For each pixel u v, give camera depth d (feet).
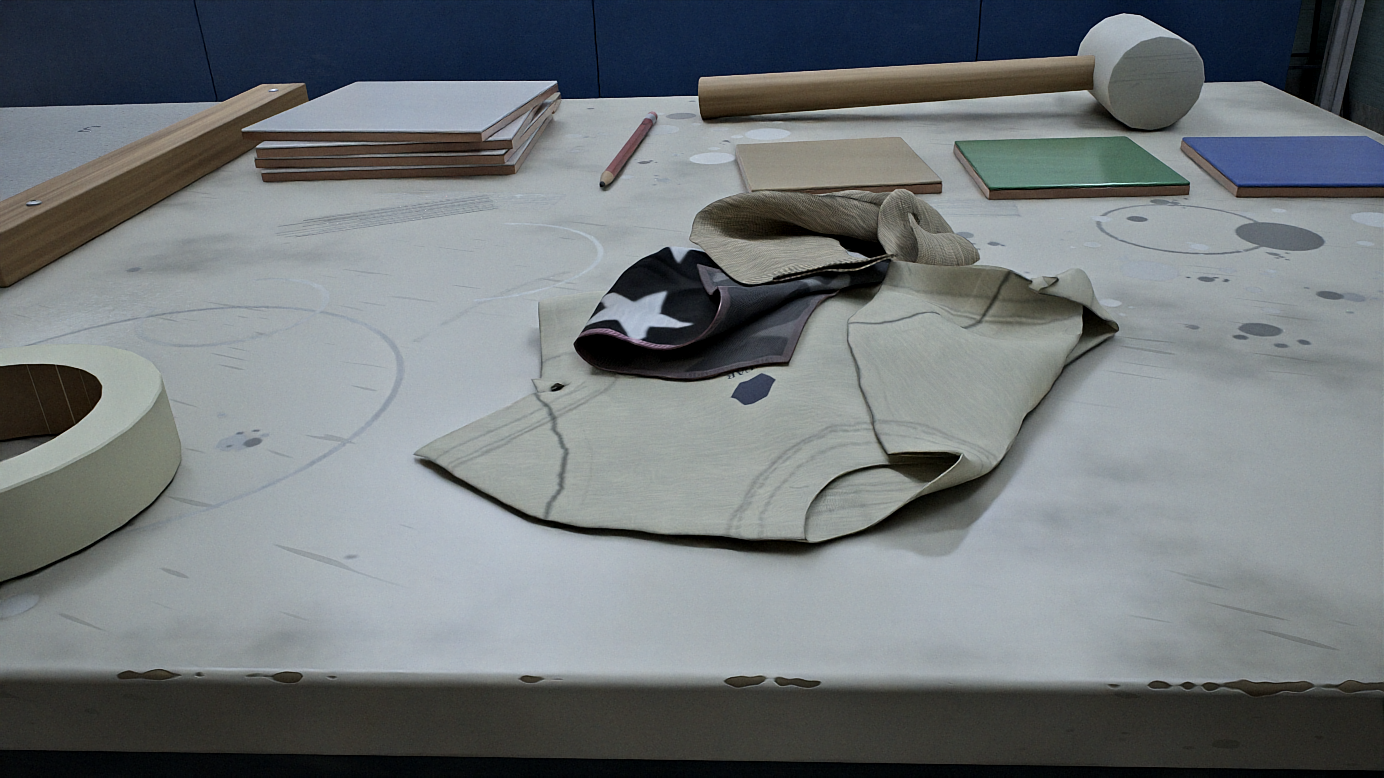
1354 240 1.540
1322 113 2.255
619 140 2.267
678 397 1.143
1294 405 1.098
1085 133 2.173
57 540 0.914
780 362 1.114
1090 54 2.298
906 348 1.135
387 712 0.791
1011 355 1.106
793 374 1.100
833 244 1.427
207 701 0.796
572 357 1.242
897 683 0.756
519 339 1.326
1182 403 1.111
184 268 1.617
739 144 2.100
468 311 1.417
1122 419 1.085
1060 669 0.758
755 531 0.904
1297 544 0.882
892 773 0.878
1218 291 1.384
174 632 0.832
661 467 1.011
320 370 1.264
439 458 1.038
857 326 1.172
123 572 0.907
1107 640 0.784
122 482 0.960
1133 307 1.339
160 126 2.378
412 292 1.489
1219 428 1.061
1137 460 1.012
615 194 1.895
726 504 0.949
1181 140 2.094
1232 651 0.768
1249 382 1.149
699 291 1.294
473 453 1.046
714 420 1.076
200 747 0.818
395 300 1.463
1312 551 0.873
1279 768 0.769
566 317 1.290
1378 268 1.437
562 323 1.285
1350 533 0.893
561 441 1.065
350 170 2.051
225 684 0.788
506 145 2.034
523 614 0.836
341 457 1.073
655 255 1.337
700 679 0.765
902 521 0.933
